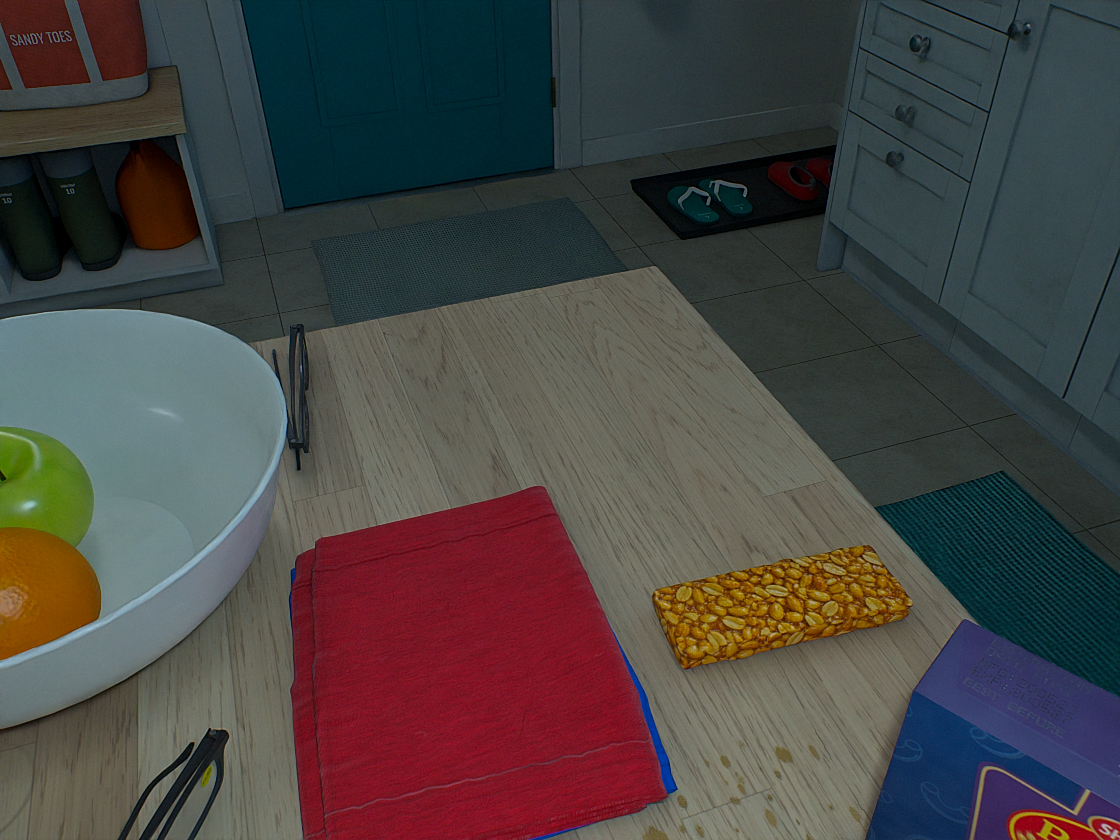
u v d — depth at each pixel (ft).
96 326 1.815
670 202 9.537
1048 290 6.099
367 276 8.540
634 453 1.918
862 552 1.630
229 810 1.337
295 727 1.415
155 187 8.065
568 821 1.278
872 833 1.114
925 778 1.010
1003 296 6.477
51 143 7.270
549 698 1.413
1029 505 6.065
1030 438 6.638
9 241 7.896
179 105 7.753
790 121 10.917
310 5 8.645
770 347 7.579
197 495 1.768
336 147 9.444
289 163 9.384
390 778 1.318
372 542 1.674
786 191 9.680
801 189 9.493
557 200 9.653
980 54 6.219
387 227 9.340
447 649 1.488
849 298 8.132
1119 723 0.927
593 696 1.401
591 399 2.062
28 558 1.420
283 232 9.296
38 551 1.439
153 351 1.821
